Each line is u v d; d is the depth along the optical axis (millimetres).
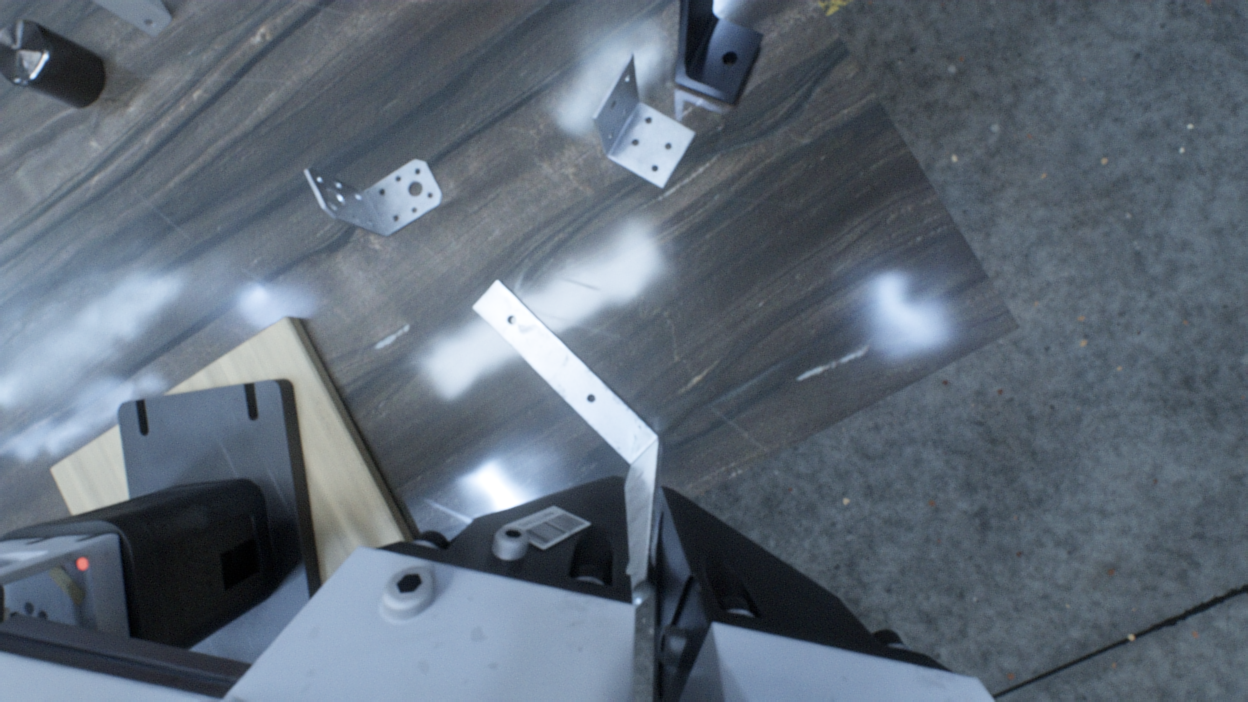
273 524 252
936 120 906
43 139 293
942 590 913
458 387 259
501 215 255
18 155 295
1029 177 886
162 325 283
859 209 231
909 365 229
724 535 94
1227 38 842
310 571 254
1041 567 890
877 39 918
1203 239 850
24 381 296
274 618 253
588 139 248
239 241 276
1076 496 881
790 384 236
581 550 75
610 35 246
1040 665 892
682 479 244
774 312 237
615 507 96
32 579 181
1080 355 878
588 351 250
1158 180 858
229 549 230
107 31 286
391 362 264
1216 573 853
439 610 50
